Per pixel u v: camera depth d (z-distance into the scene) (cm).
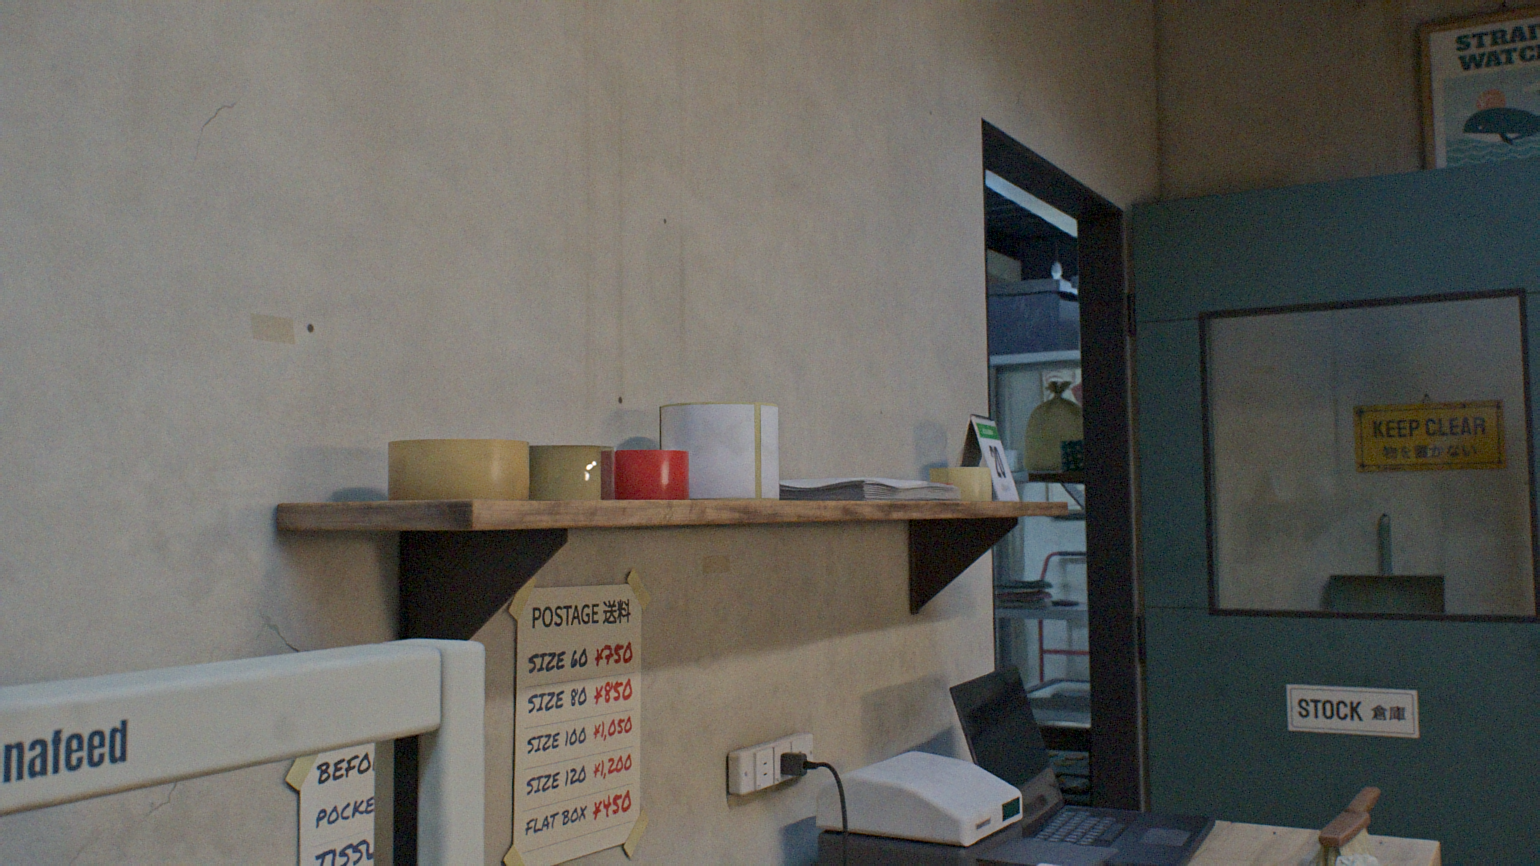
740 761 168.8
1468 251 300.9
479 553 120.9
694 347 168.1
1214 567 322.5
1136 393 340.4
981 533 214.6
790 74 192.7
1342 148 348.8
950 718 230.8
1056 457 509.5
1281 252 319.4
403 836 86.6
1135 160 349.9
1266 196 321.7
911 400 223.1
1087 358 338.2
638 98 160.3
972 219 250.2
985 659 245.6
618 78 157.1
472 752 87.8
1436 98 338.4
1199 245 328.4
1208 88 365.6
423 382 127.9
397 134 126.6
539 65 144.9
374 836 88.0
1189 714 323.0
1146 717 334.5
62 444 97.0
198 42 108.4
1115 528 332.5
